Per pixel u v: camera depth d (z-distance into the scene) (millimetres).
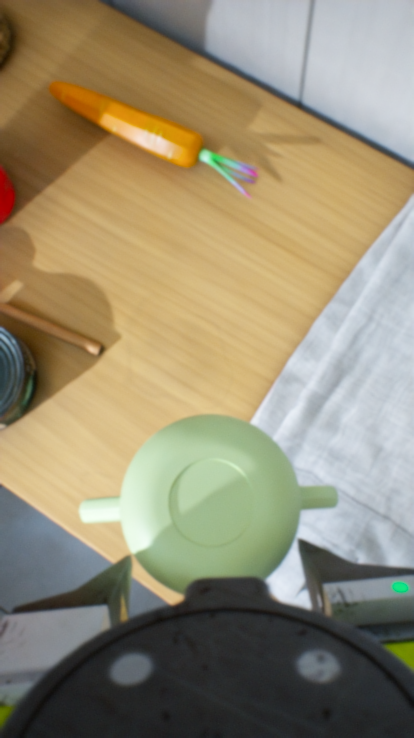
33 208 473
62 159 479
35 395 446
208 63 486
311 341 430
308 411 415
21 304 459
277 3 398
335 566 226
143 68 489
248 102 477
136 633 93
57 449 437
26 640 192
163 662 86
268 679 82
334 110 463
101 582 232
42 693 82
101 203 470
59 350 451
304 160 465
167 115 480
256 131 472
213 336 444
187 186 468
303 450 414
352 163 462
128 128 451
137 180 472
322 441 416
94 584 231
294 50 429
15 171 480
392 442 411
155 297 453
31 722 77
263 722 75
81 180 475
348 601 197
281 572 404
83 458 435
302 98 475
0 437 442
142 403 439
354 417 418
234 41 460
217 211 462
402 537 398
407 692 78
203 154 453
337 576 215
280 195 461
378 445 411
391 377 421
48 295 459
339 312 434
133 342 448
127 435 435
